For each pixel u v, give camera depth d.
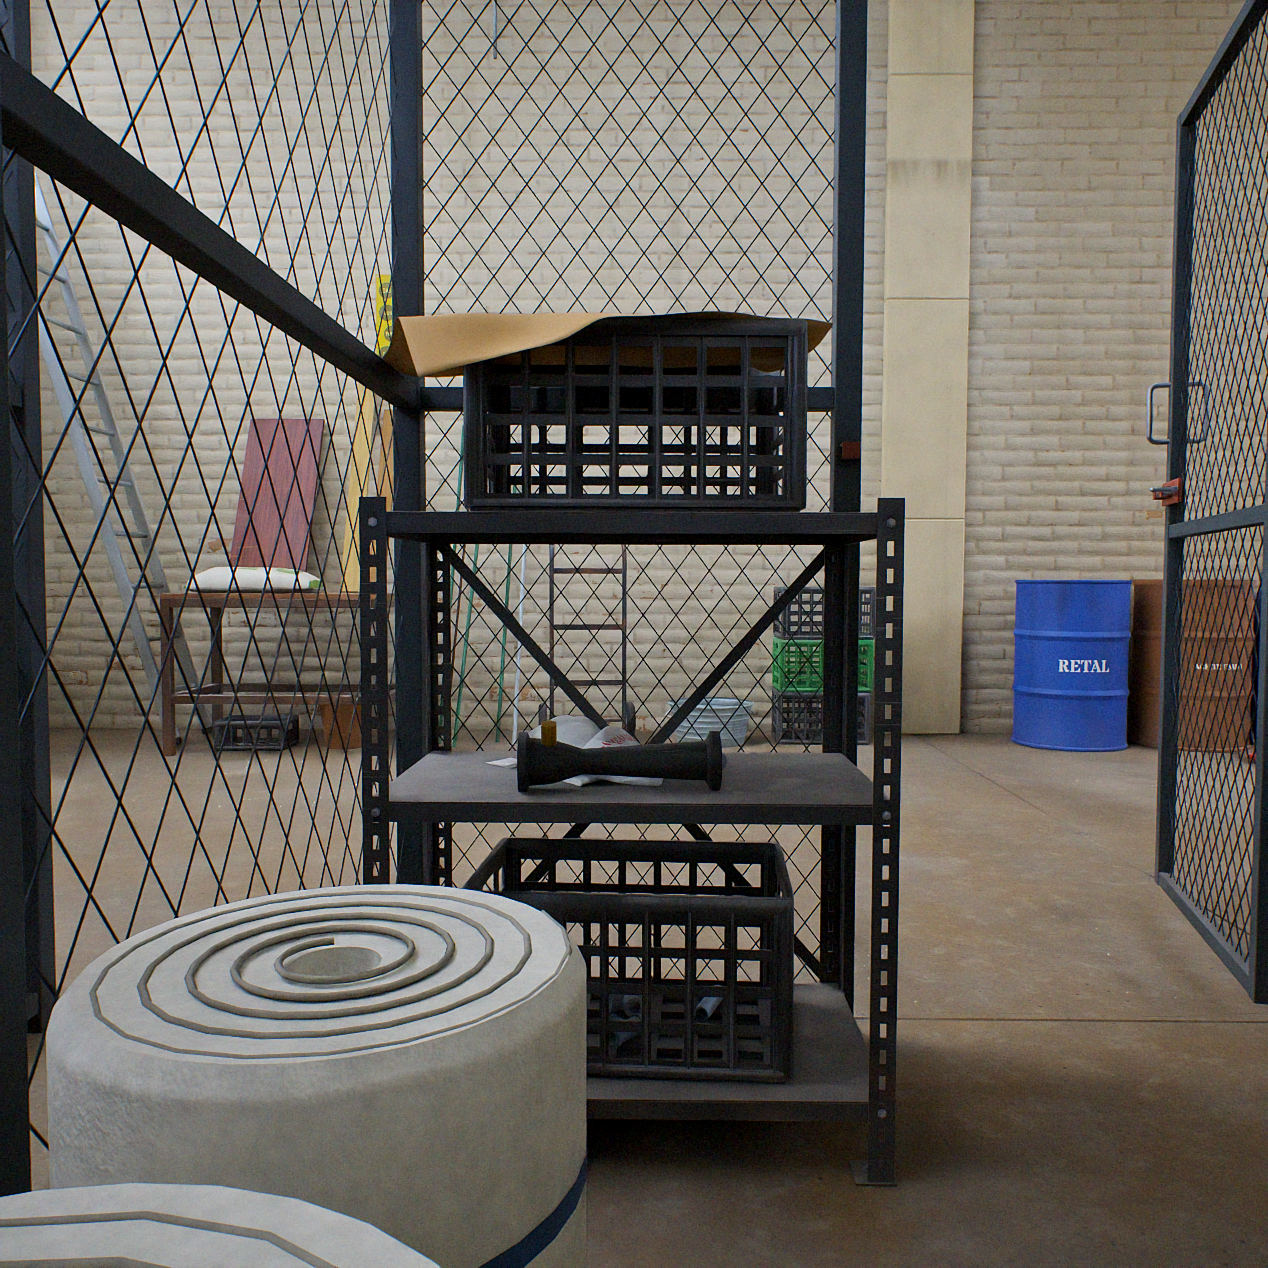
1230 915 2.638
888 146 5.612
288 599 4.926
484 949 0.703
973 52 5.579
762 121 5.676
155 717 5.898
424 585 1.904
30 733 1.901
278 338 5.776
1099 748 5.183
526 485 1.460
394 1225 0.540
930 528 5.706
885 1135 1.450
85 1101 0.547
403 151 1.836
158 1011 0.594
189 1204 0.411
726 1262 1.286
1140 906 2.709
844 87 1.819
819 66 5.662
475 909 0.785
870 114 5.671
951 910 2.671
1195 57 5.630
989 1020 2.007
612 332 1.452
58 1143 0.573
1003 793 4.158
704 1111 1.455
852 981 1.902
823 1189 1.441
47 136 0.732
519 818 1.438
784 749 5.236
